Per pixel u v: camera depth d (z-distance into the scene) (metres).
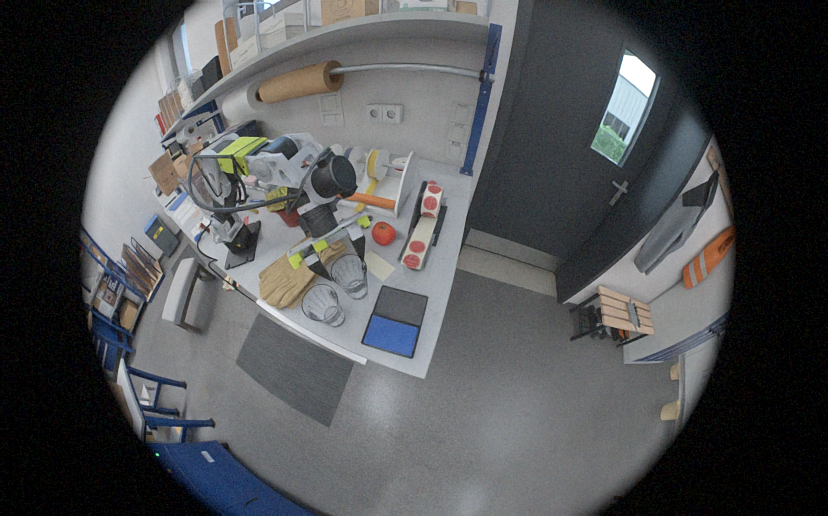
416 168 0.613
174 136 1.027
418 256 0.458
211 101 0.648
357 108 0.714
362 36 0.345
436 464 0.674
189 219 0.582
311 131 0.869
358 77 0.587
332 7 0.185
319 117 0.788
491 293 1.398
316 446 0.695
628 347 0.887
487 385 0.992
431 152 0.803
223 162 0.203
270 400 0.830
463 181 0.713
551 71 0.472
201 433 0.431
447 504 0.454
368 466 0.653
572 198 0.937
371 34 0.329
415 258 0.453
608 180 0.711
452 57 0.444
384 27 0.261
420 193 0.494
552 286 1.428
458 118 0.627
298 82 0.430
